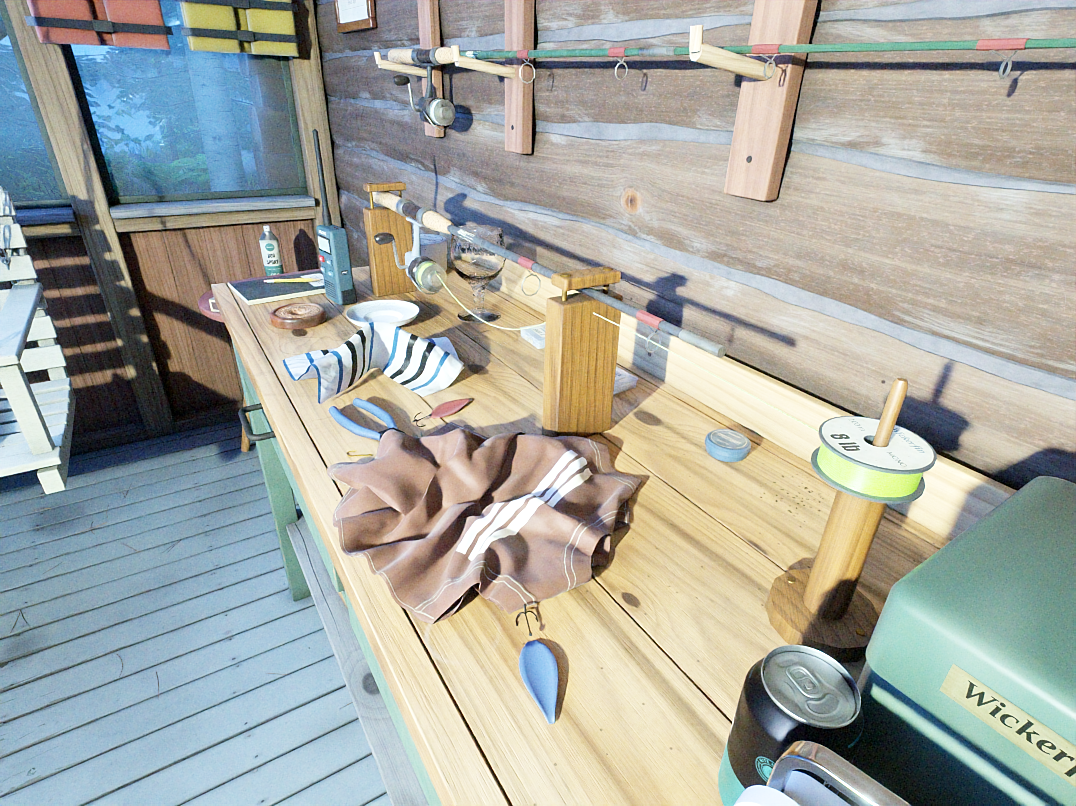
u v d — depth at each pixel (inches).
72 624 55.86
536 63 38.54
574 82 35.62
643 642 17.40
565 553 19.56
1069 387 19.16
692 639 17.55
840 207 23.68
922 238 21.40
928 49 17.58
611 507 21.99
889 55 21.05
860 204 23.03
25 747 45.66
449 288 47.22
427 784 18.33
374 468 22.33
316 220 84.53
